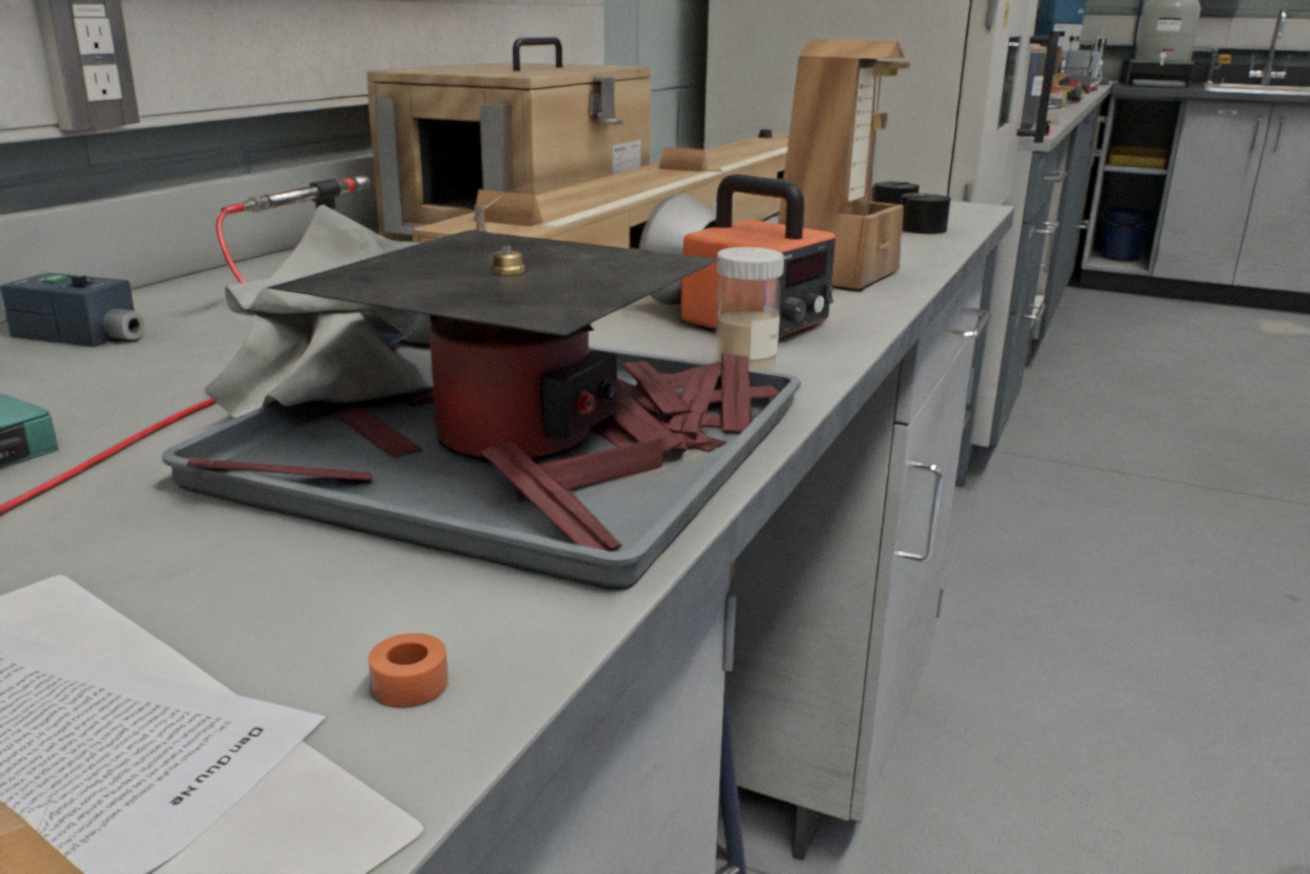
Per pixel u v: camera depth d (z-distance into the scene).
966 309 1.484
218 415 0.730
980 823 1.637
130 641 0.467
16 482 0.624
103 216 1.007
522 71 1.224
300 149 1.257
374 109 1.210
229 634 0.476
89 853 0.349
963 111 1.964
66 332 0.874
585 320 0.548
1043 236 2.999
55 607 0.493
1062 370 3.753
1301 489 2.824
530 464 0.585
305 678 0.445
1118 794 1.701
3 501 0.599
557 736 0.430
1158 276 4.693
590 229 0.987
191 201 1.097
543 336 0.627
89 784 0.379
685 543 0.563
